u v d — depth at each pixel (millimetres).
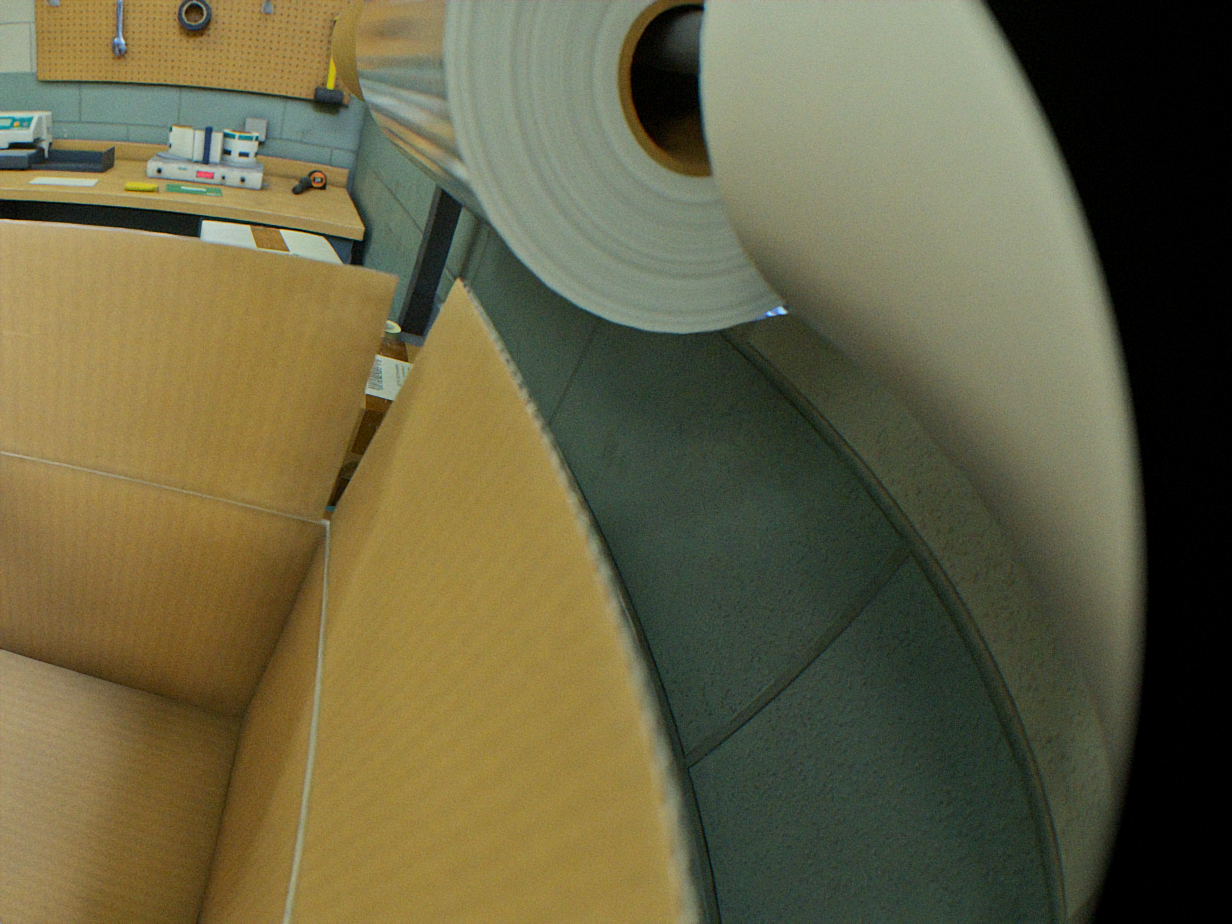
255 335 244
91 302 263
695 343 297
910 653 118
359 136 1819
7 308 279
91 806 386
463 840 99
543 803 81
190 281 240
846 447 165
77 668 457
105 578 378
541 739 88
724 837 215
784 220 61
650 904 52
